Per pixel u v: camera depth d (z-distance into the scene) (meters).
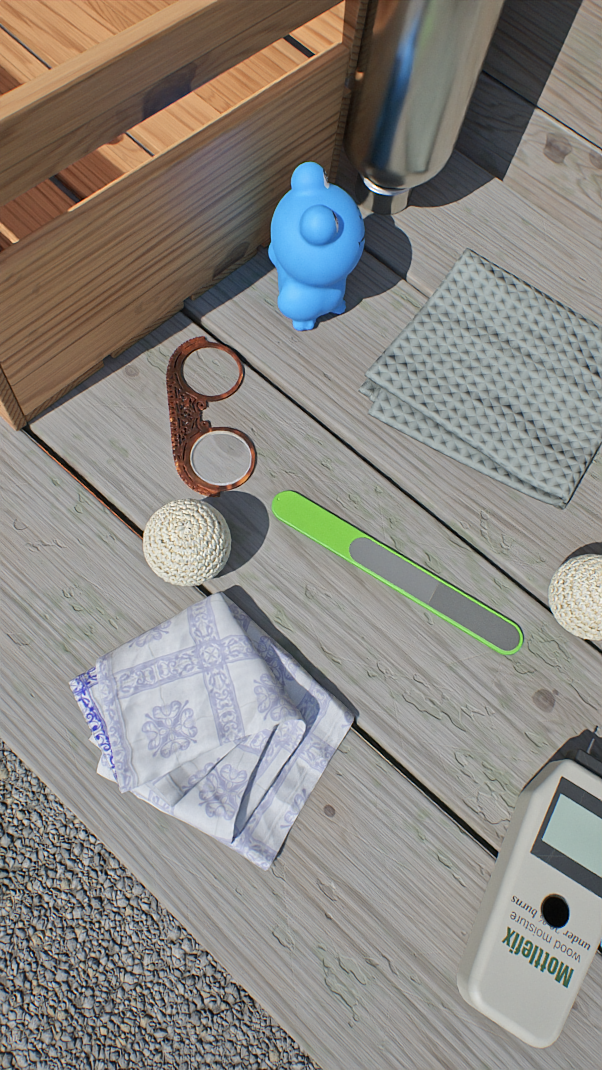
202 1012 1.034
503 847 0.395
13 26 0.598
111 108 0.343
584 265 0.573
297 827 0.397
